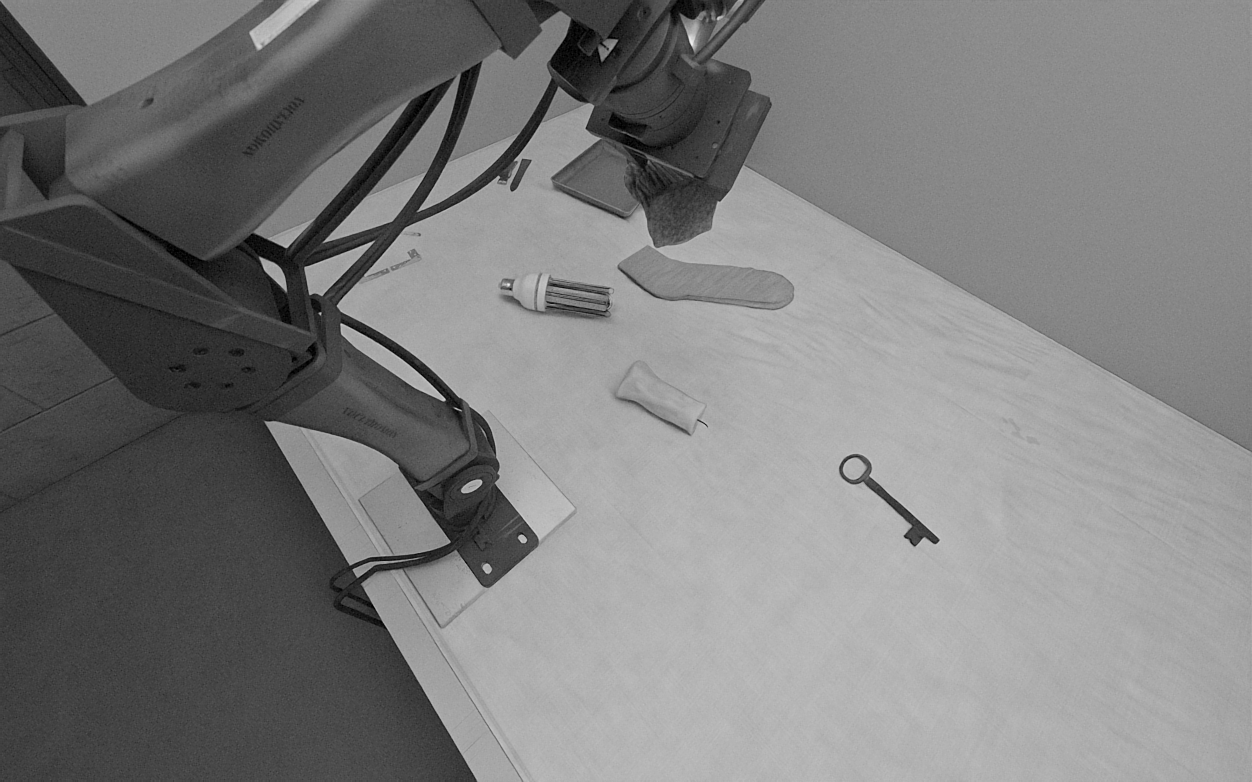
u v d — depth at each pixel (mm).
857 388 708
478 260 834
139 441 1433
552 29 975
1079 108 609
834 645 516
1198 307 628
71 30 564
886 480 626
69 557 1244
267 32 187
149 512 1316
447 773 1026
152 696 1085
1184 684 506
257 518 1317
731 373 715
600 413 669
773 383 708
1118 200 629
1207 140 547
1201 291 618
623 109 293
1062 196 668
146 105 190
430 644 506
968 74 671
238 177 195
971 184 740
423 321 752
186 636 1153
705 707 481
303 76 184
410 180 958
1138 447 667
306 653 1142
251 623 1173
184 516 1313
